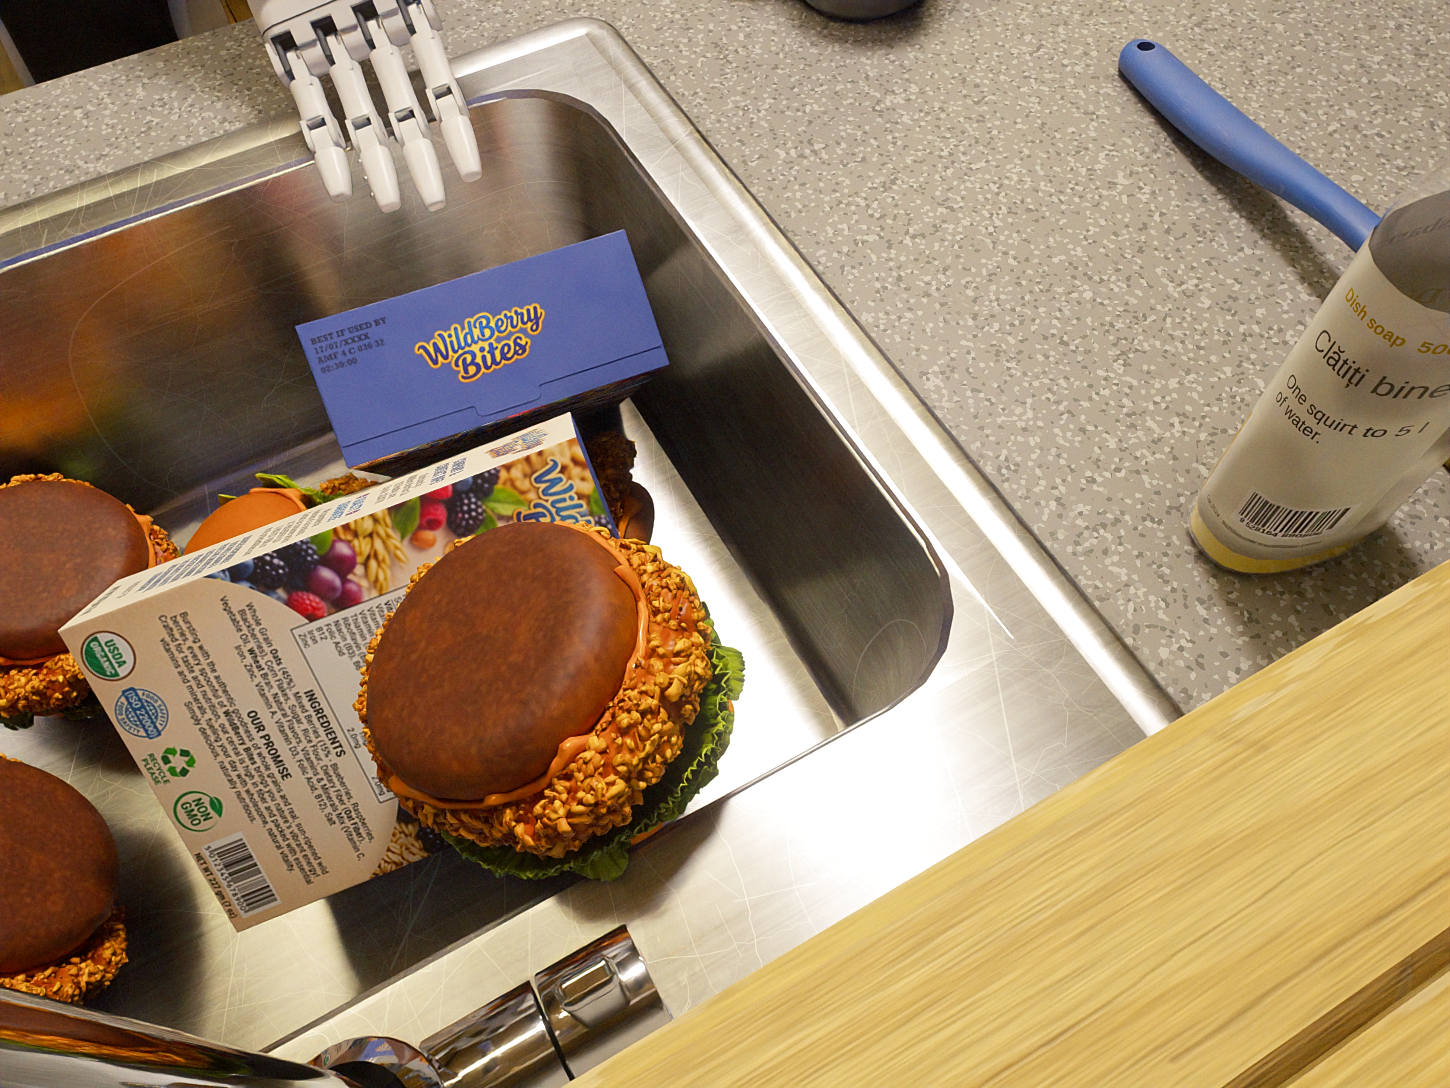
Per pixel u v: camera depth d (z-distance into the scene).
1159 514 0.405
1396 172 0.498
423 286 0.600
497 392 0.443
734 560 0.594
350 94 0.492
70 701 0.492
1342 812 0.153
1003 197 0.495
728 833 0.343
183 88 0.547
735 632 0.571
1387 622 0.169
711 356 0.519
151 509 0.617
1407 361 0.287
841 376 0.439
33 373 0.525
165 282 0.524
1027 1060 0.138
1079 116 0.523
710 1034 0.140
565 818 0.299
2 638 0.475
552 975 0.263
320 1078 0.196
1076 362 0.443
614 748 0.302
